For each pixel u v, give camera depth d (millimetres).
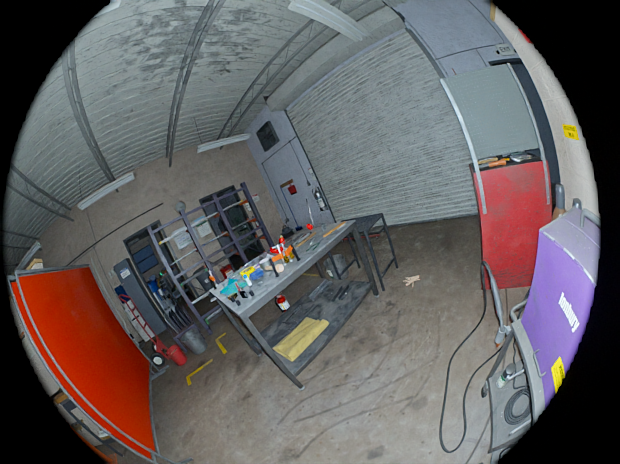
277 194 5414
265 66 2412
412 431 495
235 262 6387
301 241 1757
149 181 3495
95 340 773
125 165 2797
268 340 1592
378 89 2274
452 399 532
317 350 1278
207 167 4488
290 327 1652
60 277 603
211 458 544
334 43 1887
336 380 1124
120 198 2994
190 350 2141
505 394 234
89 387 314
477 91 571
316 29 1755
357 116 2789
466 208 2192
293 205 5156
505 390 254
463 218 2244
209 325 2722
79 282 941
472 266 1384
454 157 2019
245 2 868
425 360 914
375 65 2054
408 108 2150
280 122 4048
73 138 939
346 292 1823
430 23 969
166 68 1344
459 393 534
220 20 1015
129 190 3152
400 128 2422
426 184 2551
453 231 2124
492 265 959
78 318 670
